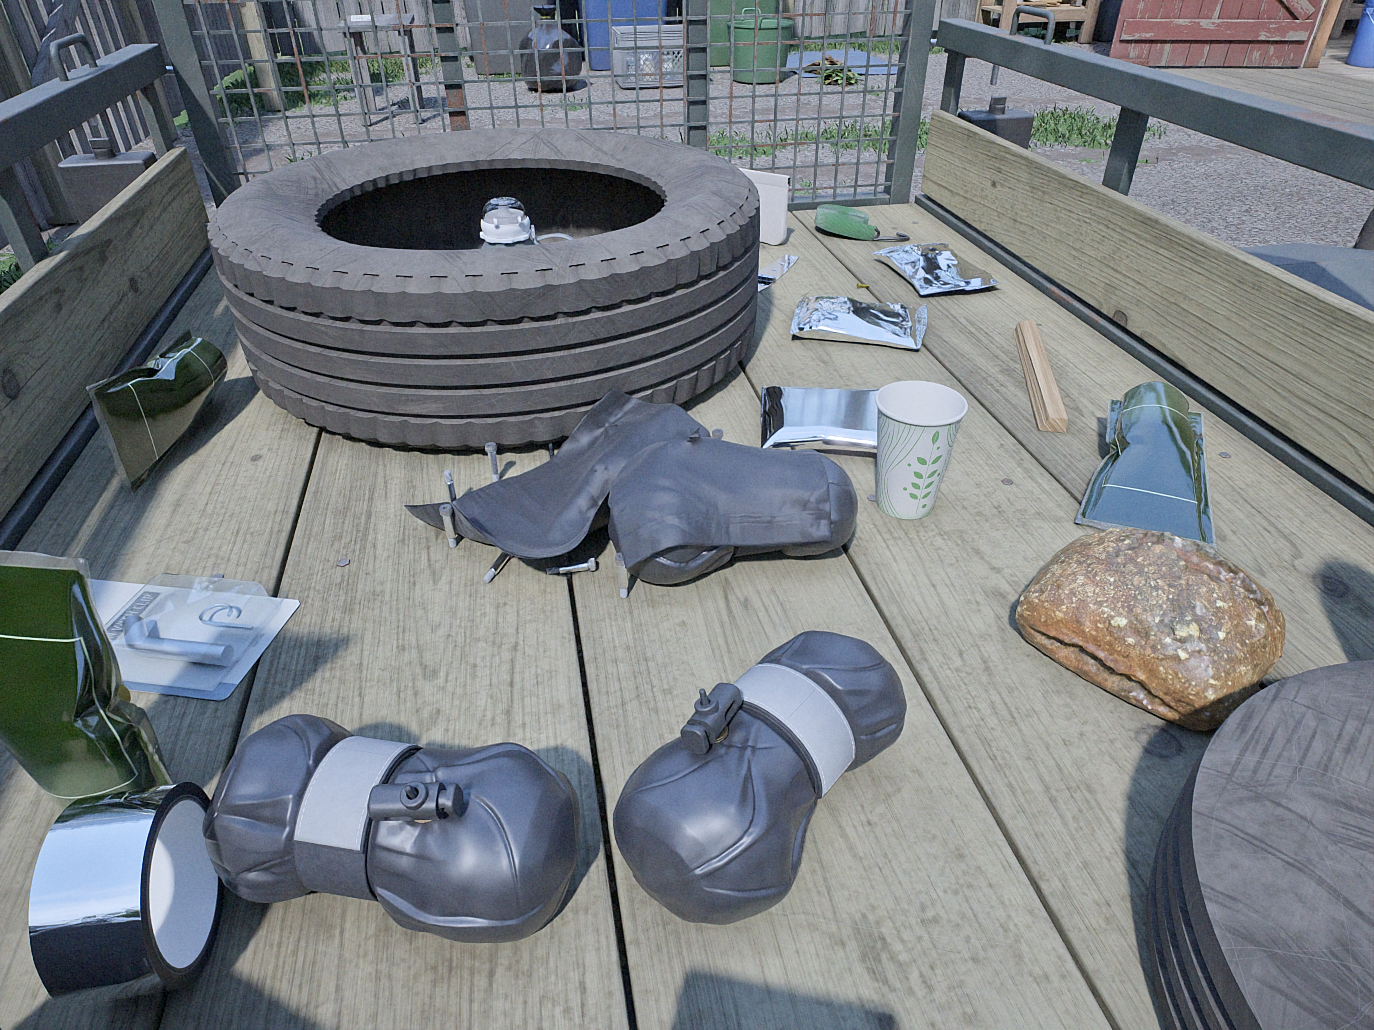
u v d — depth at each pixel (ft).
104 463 2.975
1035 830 1.800
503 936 1.506
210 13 16.135
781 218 4.654
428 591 2.423
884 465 2.617
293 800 1.545
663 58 16.203
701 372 3.177
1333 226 9.644
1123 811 1.836
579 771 1.926
